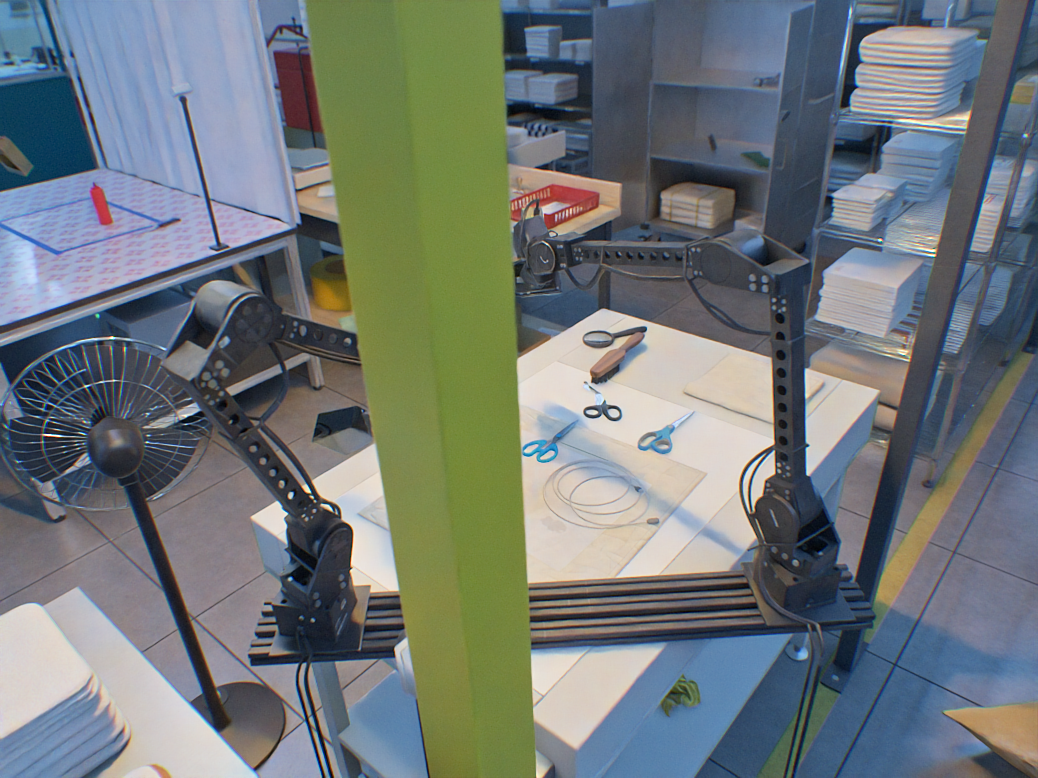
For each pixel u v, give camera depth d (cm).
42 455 159.7
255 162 338.1
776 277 101.8
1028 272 336.9
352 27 50.7
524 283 154.7
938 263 158.8
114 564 272.8
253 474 316.2
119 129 413.9
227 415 95.7
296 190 368.7
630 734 120.3
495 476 71.5
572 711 110.3
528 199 327.4
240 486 309.5
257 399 368.4
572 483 155.6
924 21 538.2
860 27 569.6
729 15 470.0
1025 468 298.0
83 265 303.8
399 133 52.0
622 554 137.3
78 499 306.4
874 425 304.4
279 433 341.9
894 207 286.6
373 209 57.3
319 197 356.8
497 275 62.8
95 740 103.9
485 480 70.4
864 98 253.8
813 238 279.6
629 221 493.6
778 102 369.7
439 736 90.8
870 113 253.8
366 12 49.3
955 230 154.1
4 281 292.5
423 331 59.6
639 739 178.3
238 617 248.9
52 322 271.1
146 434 169.7
